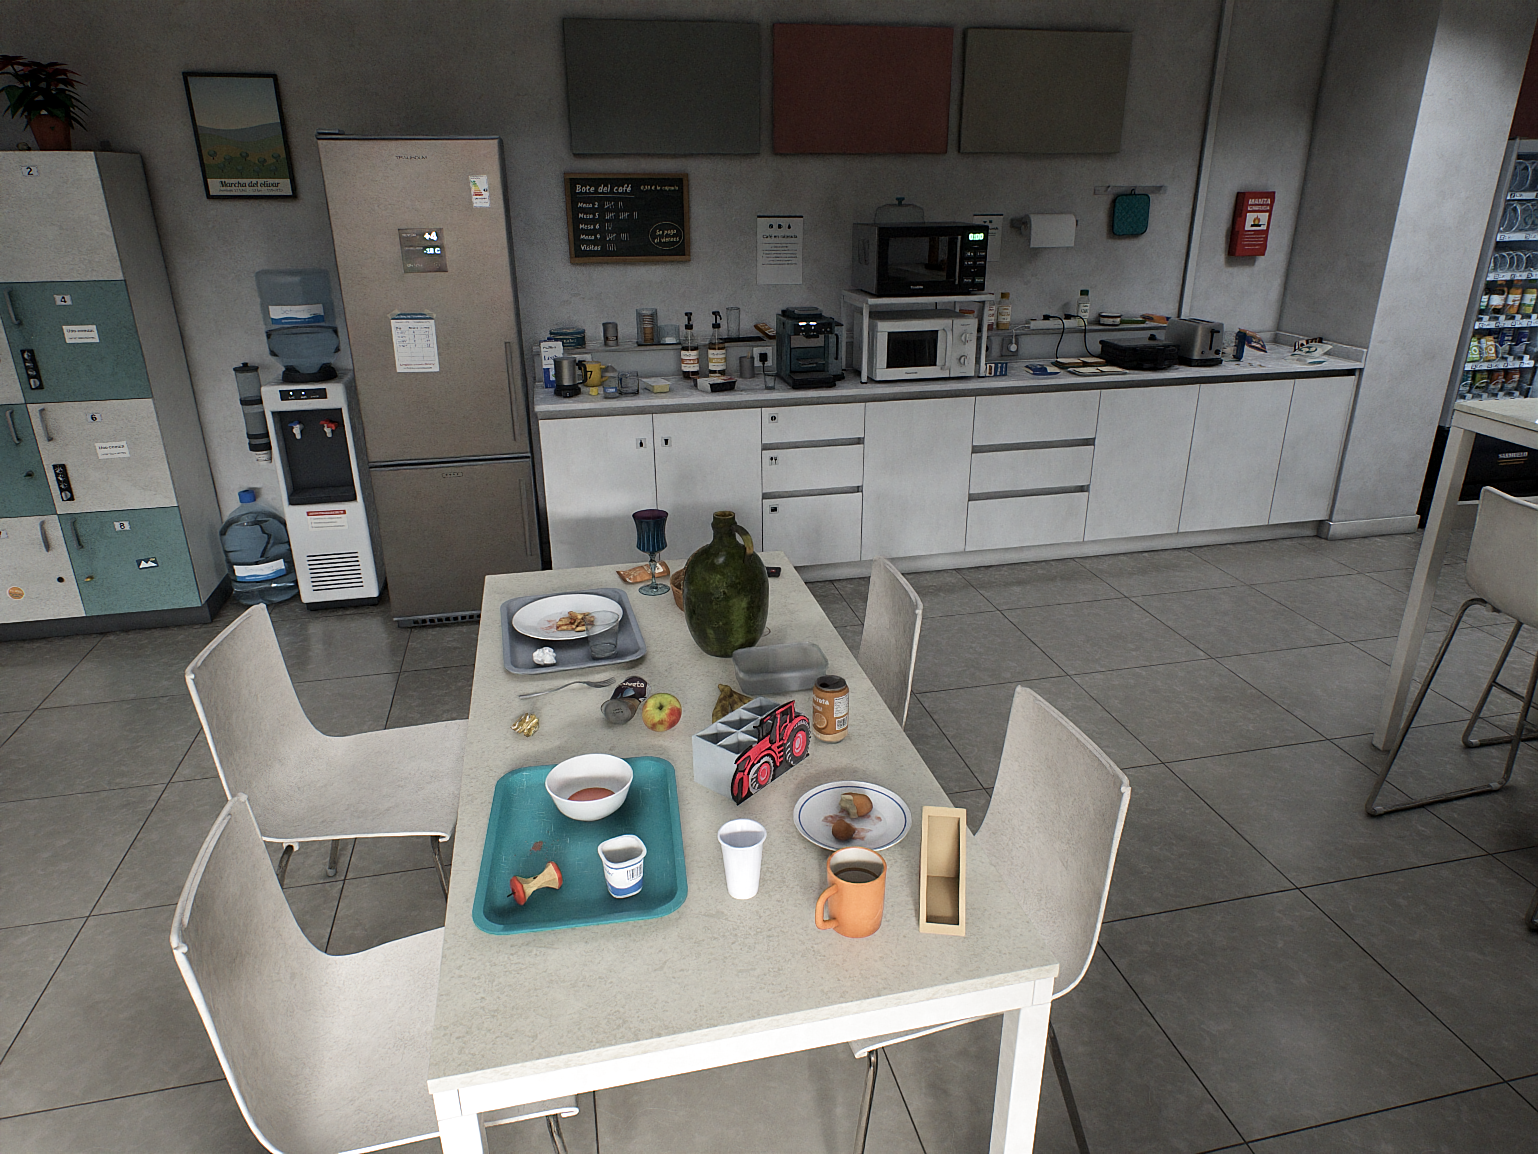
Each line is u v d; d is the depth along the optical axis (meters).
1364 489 4.912
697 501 4.178
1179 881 2.575
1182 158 4.748
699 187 4.305
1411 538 4.984
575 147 4.106
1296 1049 2.080
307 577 4.124
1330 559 4.718
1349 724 3.305
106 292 3.541
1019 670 3.675
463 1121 1.182
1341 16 4.615
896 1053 2.075
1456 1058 2.057
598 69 4.023
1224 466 4.709
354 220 3.431
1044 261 4.777
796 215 4.439
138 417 3.709
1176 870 2.616
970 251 4.103
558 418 3.975
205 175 3.862
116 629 4.024
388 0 3.810
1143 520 4.715
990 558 4.652
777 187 4.378
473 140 3.426
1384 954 2.332
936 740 3.222
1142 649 3.833
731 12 4.090
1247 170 4.844
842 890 1.325
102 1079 2.023
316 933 2.411
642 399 3.968
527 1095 1.190
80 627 3.989
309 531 4.059
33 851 2.710
